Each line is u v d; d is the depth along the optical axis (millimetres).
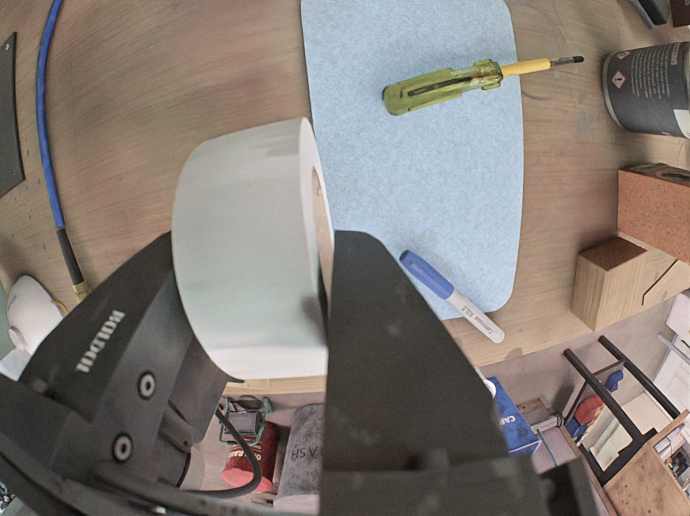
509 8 147
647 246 228
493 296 237
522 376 1537
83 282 216
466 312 225
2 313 238
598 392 1107
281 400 1521
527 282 238
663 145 180
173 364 70
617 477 774
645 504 506
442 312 241
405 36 158
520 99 173
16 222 196
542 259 229
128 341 52
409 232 213
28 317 199
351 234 90
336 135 185
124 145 181
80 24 129
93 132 173
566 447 1209
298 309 75
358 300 68
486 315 250
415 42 160
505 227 212
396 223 210
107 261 219
